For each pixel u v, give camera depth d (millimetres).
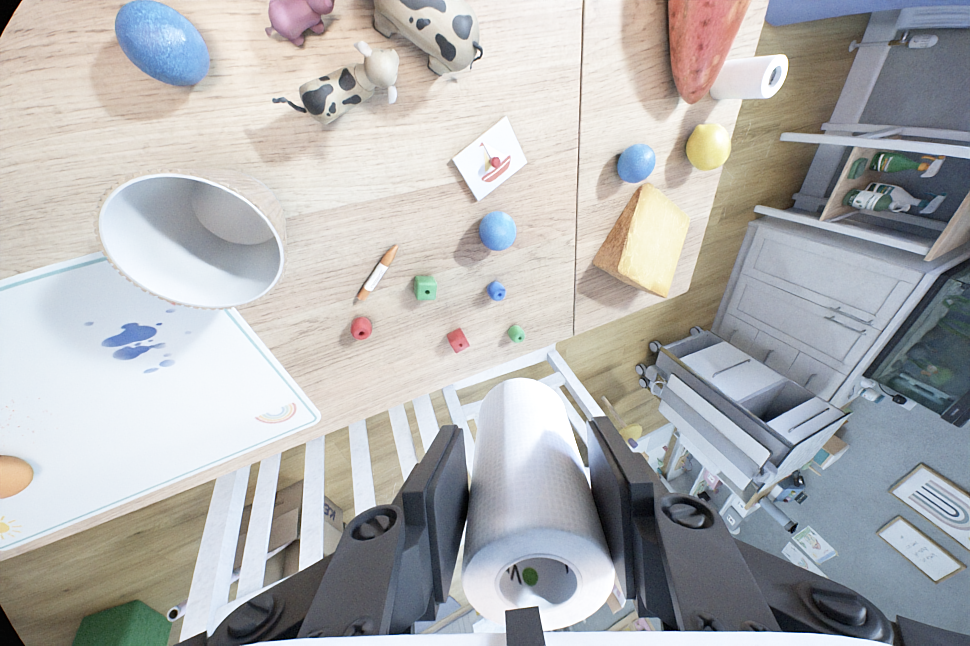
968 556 1717
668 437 3142
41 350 302
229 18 248
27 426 328
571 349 1831
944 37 1287
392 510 72
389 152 336
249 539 531
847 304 1571
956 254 1384
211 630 438
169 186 248
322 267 368
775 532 2904
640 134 447
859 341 1569
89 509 400
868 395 1788
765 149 1627
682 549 55
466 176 373
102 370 331
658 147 470
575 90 381
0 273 265
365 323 404
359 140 321
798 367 1868
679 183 523
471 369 549
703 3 329
